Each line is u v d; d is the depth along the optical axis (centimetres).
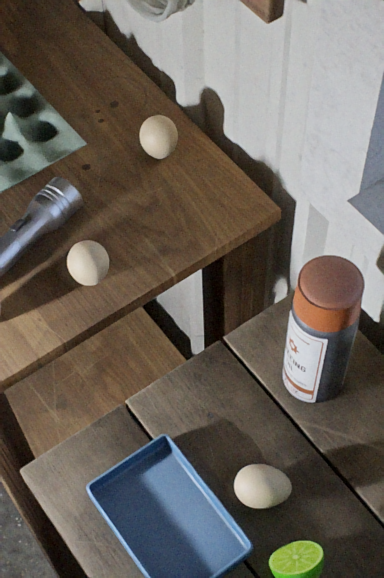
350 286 81.5
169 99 111.4
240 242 101.3
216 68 102.2
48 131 108.5
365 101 76.9
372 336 105.2
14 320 95.2
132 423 96.1
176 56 104.7
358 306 82.3
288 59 88.3
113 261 98.8
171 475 92.6
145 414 96.6
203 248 99.3
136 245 99.8
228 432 95.2
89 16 121.5
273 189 105.7
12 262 97.0
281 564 84.9
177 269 97.9
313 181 92.1
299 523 89.8
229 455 93.8
